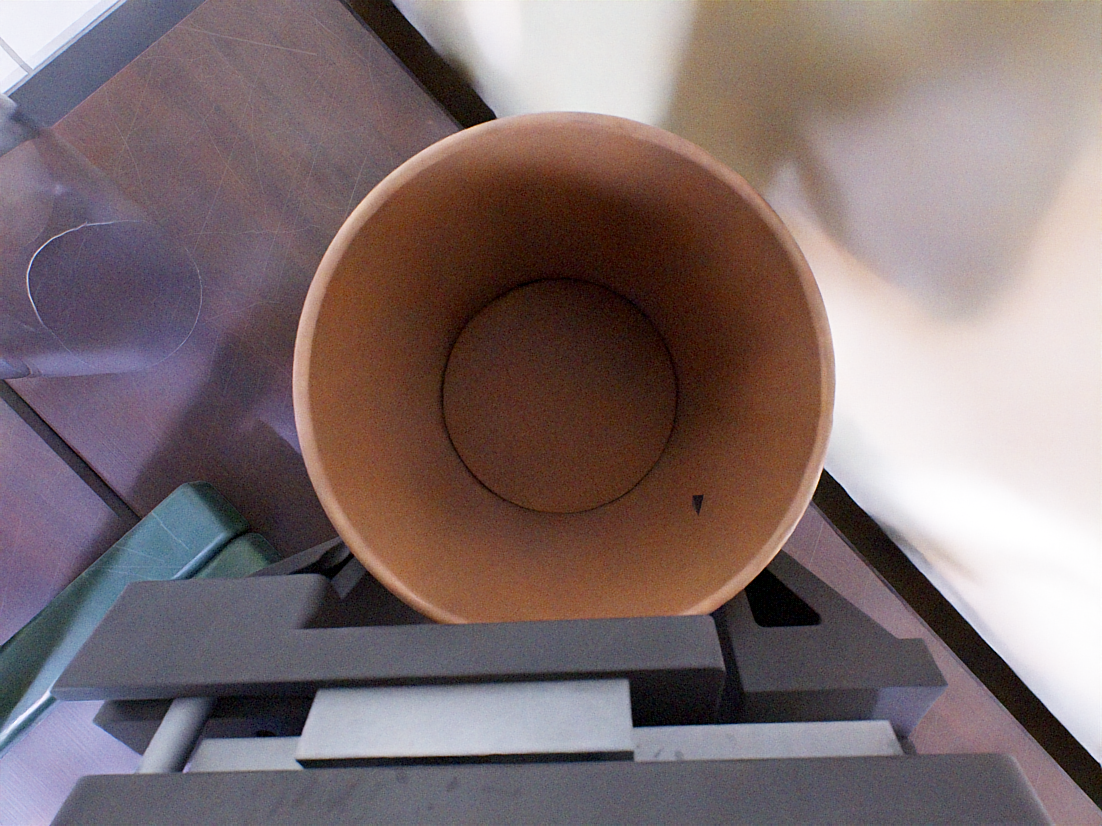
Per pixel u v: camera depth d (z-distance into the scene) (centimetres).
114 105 21.6
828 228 13.6
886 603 23.3
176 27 21.8
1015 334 11.6
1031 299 10.7
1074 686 21.9
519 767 5.8
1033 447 13.6
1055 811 23.7
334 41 22.3
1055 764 23.9
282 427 21.7
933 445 17.0
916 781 5.4
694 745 6.6
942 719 23.4
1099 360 10.5
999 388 13.1
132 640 7.4
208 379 21.5
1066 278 9.8
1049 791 23.7
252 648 7.1
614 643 6.8
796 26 10.3
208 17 21.9
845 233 13.2
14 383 21.0
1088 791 30.3
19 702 18.3
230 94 21.9
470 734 6.3
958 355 13.3
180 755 6.7
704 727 6.7
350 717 6.6
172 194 21.6
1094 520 13.9
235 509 20.2
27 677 18.4
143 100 21.7
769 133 12.8
